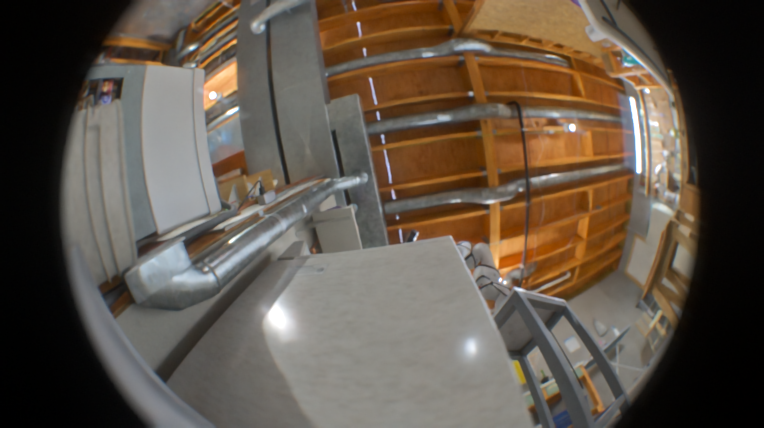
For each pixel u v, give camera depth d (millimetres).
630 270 1665
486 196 1860
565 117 1698
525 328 618
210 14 1507
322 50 1769
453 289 415
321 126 1755
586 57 1277
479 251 1110
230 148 2100
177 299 268
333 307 434
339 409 188
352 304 436
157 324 229
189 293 308
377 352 295
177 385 138
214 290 395
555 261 2402
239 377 224
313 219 1291
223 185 1099
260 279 596
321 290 507
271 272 638
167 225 402
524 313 472
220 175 2460
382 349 300
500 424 113
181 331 302
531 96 1736
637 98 938
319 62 1619
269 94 1696
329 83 1922
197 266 371
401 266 557
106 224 78
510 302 562
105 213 75
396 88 2033
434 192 2139
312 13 1447
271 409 173
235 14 1563
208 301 451
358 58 1961
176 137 443
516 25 1100
